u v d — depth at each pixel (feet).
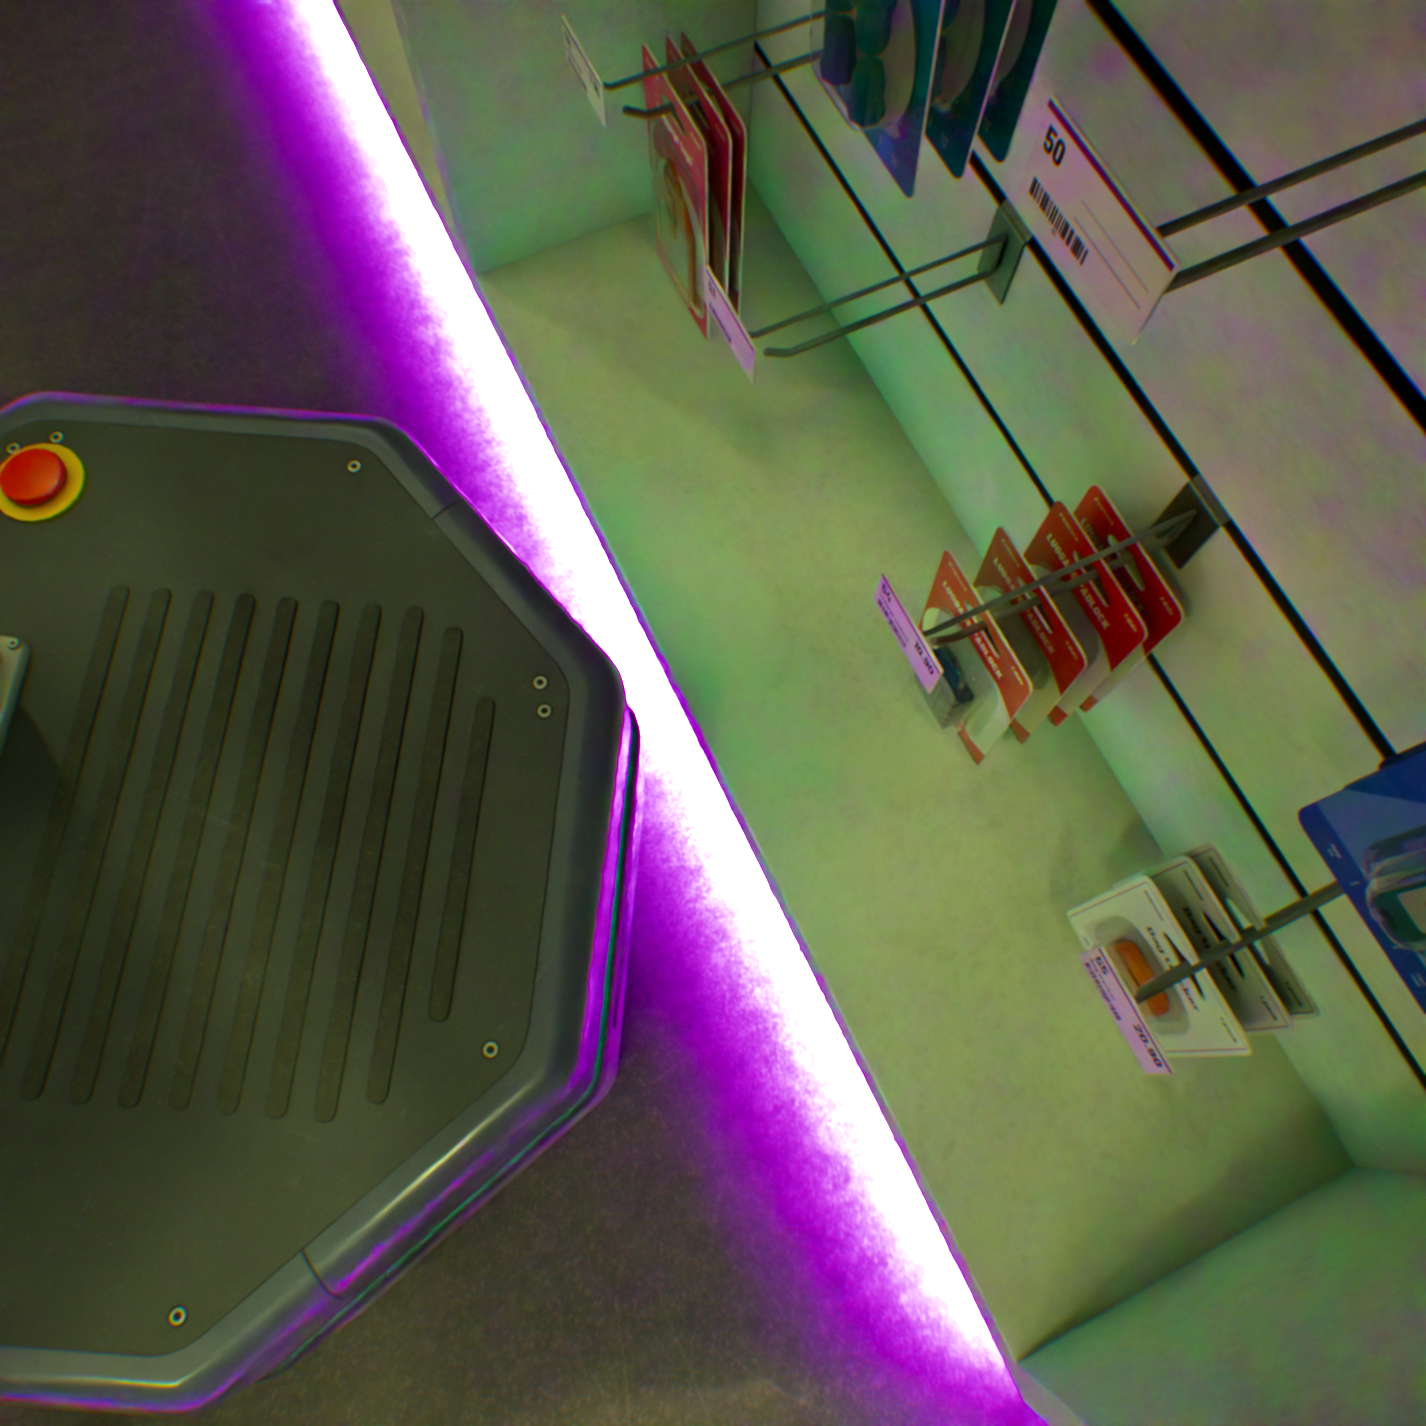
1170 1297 1.825
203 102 3.279
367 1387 2.210
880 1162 2.367
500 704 1.823
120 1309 1.524
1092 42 1.437
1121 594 1.641
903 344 2.305
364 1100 1.619
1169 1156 1.996
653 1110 2.391
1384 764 1.158
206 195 3.167
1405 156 1.102
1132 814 2.202
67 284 3.057
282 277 3.080
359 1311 2.042
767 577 2.355
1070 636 1.616
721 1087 2.409
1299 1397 1.333
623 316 2.564
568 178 2.459
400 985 1.669
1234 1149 2.002
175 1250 1.550
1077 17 1.443
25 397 2.014
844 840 2.172
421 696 1.824
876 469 2.446
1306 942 1.843
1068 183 0.797
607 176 2.504
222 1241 1.554
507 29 2.076
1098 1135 2.005
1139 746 2.088
